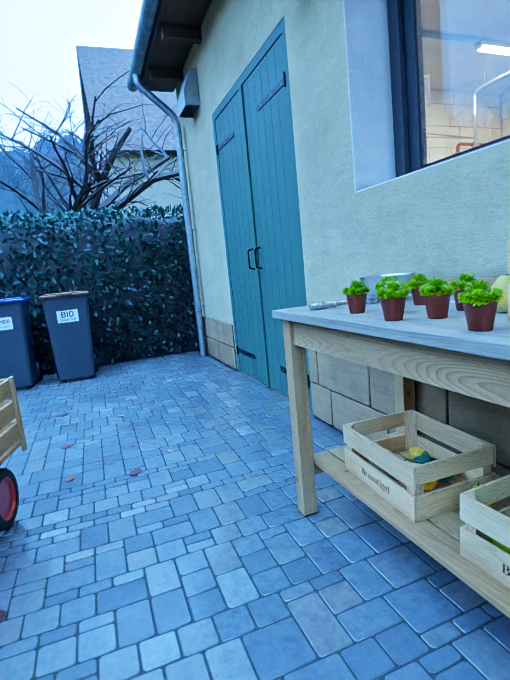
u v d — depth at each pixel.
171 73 4.596
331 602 1.259
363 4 1.978
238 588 1.353
